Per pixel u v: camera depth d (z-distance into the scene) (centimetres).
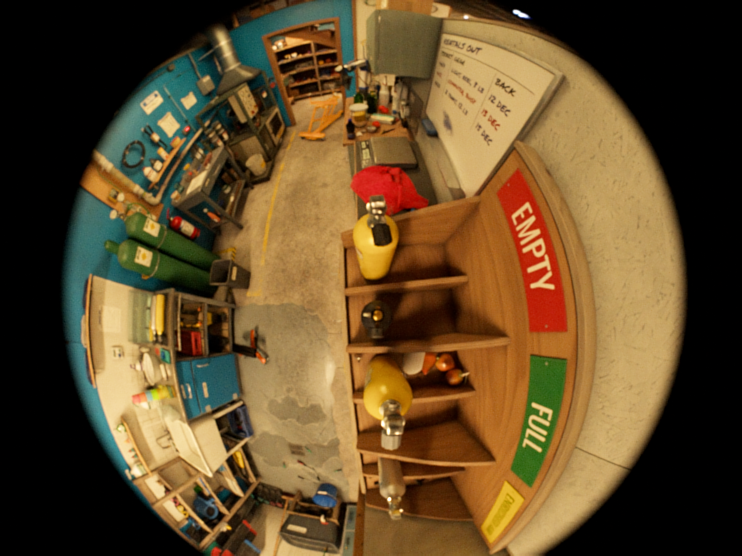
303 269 171.9
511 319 34.4
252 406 144.7
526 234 27.0
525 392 26.5
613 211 8.0
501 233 35.5
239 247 176.5
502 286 37.6
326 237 178.0
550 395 19.0
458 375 55.1
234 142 138.8
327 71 193.4
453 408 60.5
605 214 9.9
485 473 30.0
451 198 68.3
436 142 61.3
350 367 63.0
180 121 53.1
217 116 107.2
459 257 59.6
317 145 206.3
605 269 12.1
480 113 30.5
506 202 30.9
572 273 16.8
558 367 18.8
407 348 46.9
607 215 9.5
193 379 85.8
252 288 168.1
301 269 171.9
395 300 68.2
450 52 21.3
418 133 87.3
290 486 122.8
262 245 176.7
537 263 25.2
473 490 31.3
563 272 19.1
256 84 109.1
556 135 13.1
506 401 32.3
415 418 59.9
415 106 76.3
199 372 93.8
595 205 11.5
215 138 99.8
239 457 113.4
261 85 115.2
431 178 85.5
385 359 55.8
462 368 59.2
